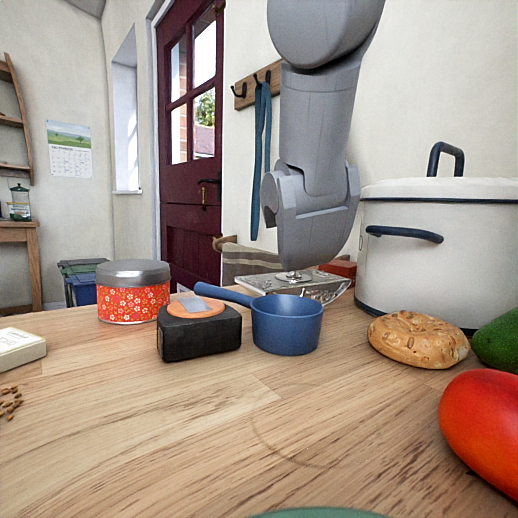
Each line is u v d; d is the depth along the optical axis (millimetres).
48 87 2526
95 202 2824
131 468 166
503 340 267
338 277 470
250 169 1117
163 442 184
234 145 1190
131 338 319
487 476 162
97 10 2557
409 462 177
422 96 627
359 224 766
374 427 203
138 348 298
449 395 179
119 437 186
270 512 73
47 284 2715
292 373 263
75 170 2697
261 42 1019
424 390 246
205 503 148
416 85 636
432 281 351
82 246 2820
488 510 160
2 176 2451
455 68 583
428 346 271
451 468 176
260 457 175
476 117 559
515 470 153
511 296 347
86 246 2838
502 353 267
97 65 2677
